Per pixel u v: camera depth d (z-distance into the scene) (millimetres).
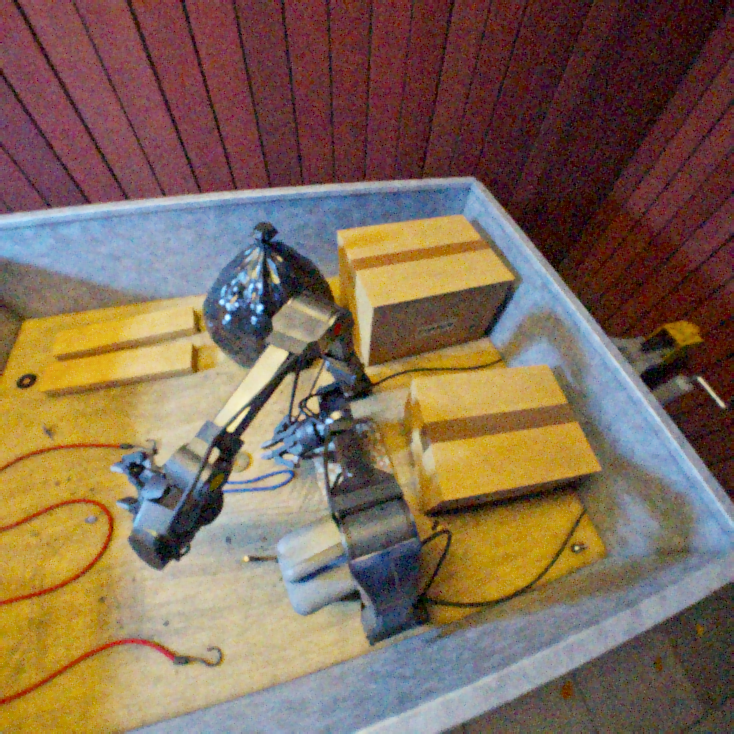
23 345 874
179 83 807
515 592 646
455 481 574
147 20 693
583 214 1619
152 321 911
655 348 1165
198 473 331
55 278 846
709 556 468
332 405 574
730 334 1163
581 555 698
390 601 340
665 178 1274
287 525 688
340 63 866
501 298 865
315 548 486
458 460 596
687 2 916
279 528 683
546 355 796
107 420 779
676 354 1155
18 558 604
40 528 638
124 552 631
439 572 662
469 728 865
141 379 832
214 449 374
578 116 1168
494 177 1306
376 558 325
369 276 765
